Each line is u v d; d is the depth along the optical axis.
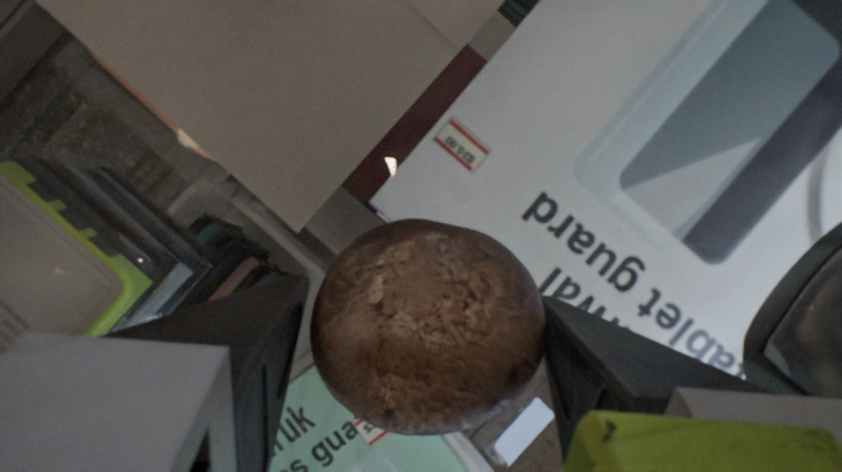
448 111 0.261
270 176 0.137
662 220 0.264
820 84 0.263
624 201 0.263
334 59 0.136
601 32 0.261
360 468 0.254
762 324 0.134
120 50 0.135
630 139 0.262
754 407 0.066
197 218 0.558
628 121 0.262
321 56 0.136
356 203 0.925
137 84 0.136
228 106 0.136
